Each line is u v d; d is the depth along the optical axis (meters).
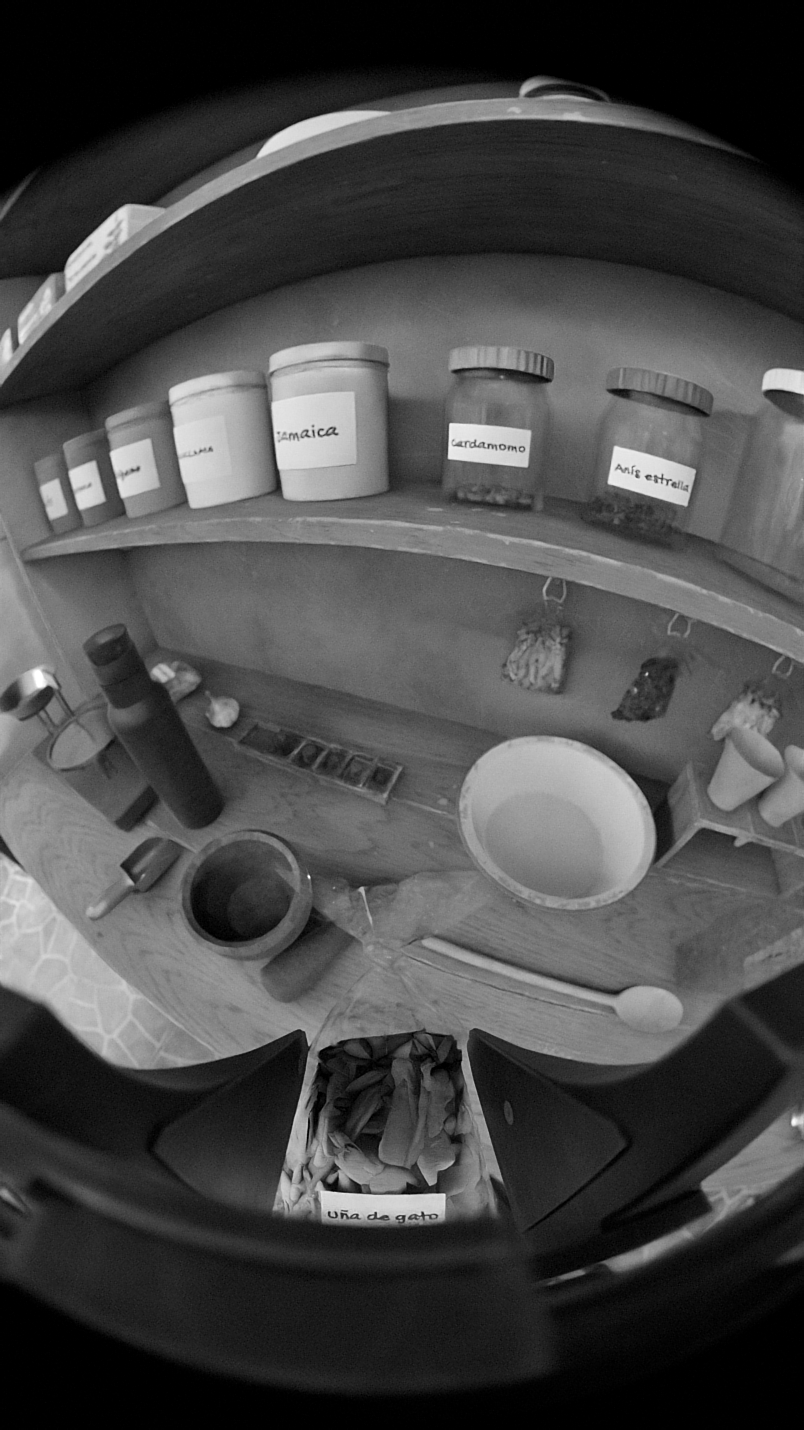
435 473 0.358
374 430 0.248
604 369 0.219
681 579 0.169
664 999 0.291
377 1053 0.098
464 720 0.592
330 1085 0.089
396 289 0.216
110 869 0.403
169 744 0.361
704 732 0.427
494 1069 0.079
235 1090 0.051
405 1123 0.080
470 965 0.347
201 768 0.423
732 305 0.113
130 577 0.656
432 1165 0.070
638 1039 0.273
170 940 0.349
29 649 0.594
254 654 0.678
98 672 0.283
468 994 0.326
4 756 0.585
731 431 0.202
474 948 0.360
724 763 0.318
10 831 0.422
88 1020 0.852
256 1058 0.067
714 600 0.165
